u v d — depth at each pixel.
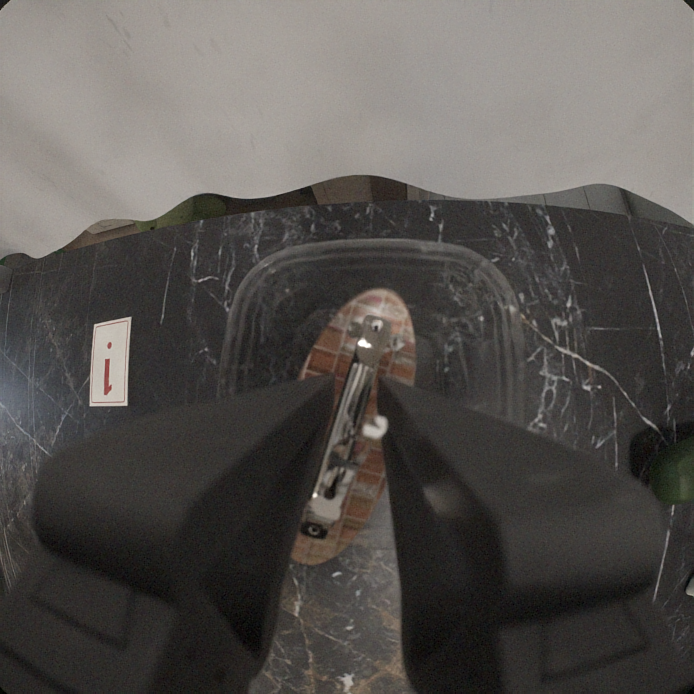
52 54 0.107
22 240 0.290
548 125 0.166
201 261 0.284
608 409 0.208
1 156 0.176
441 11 0.108
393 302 0.112
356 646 0.203
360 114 0.203
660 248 0.220
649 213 0.882
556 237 0.238
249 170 0.247
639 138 0.172
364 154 0.247
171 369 0.269
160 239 0.298
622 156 0.197
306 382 0.081
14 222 0.254
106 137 0.191
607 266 0.227
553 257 0.236
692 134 0.139
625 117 0.150
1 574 0.267
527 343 0.228
